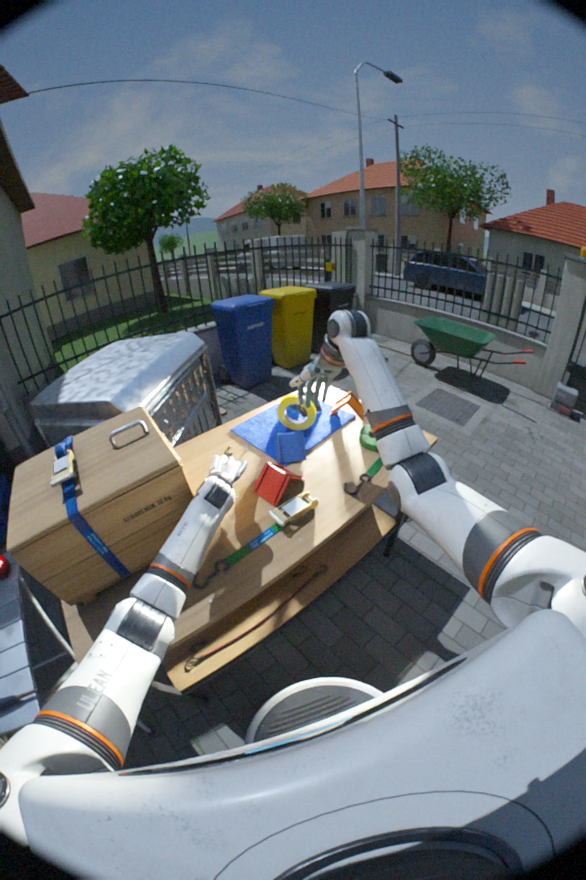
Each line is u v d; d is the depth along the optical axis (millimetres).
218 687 859
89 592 473
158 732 654
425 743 55
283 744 86
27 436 1756
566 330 2137
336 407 1046
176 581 393
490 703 61
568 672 58
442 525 308
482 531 249
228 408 2638
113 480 470
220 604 517
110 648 234
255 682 886
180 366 1197
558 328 2205
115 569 503
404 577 1255
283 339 3039
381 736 63
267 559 607
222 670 729
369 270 3957
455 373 3110
